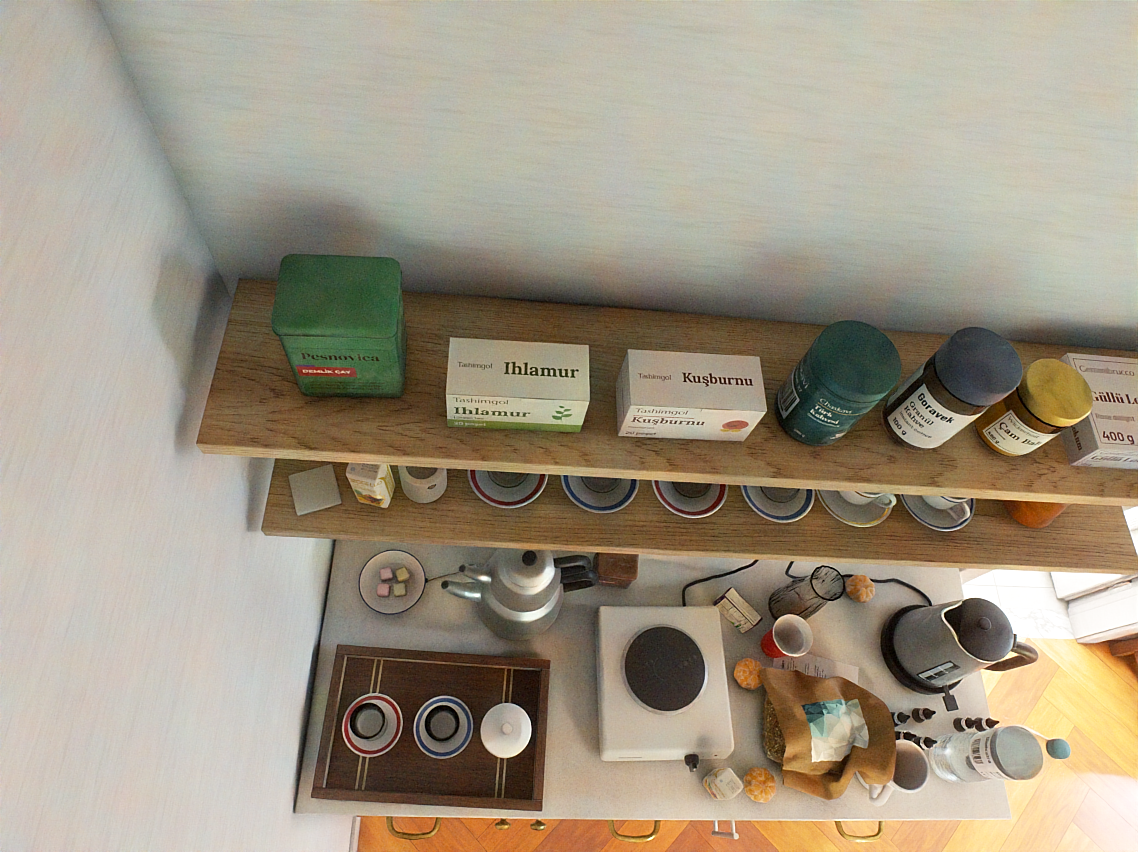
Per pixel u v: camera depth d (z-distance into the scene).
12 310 0.462
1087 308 0.842
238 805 0.986
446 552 1.535
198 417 0.776
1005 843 2.223
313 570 1.356
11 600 0.478
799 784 1.385
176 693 0.759
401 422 0.755
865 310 0.853
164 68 0.578
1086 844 2.247
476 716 1.395
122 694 0.641
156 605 0.700
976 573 1.769
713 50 0.560
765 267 0.788
